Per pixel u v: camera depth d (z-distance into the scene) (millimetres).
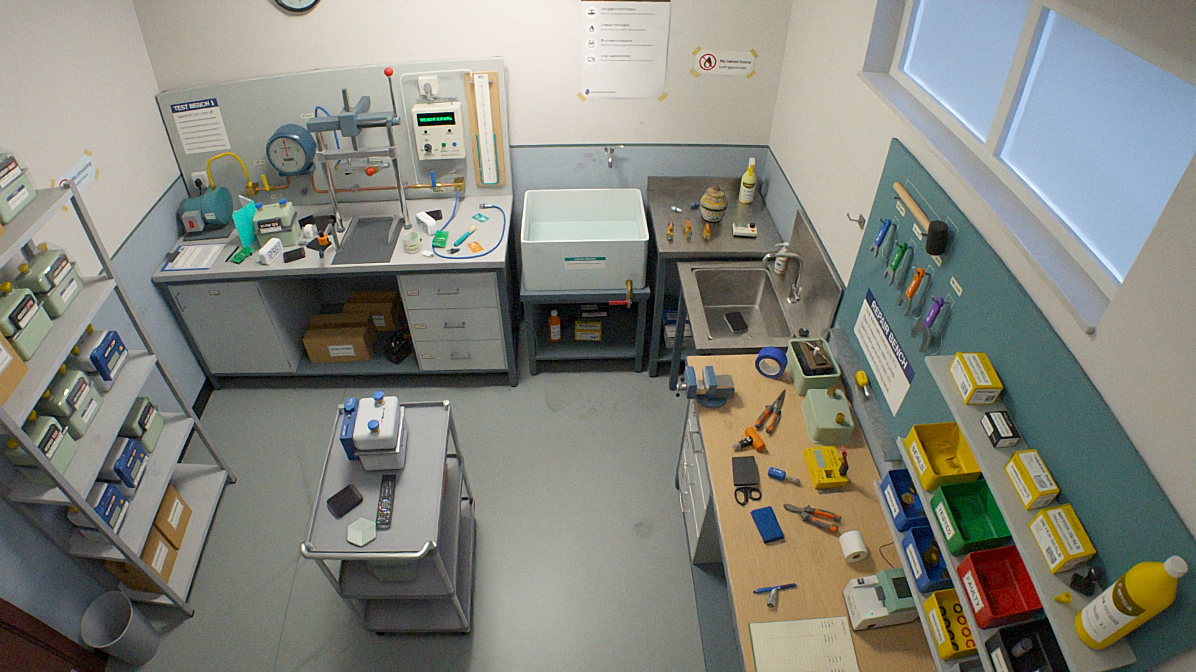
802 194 2844
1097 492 1060
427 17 2741
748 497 2037
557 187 3424
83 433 1996
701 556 2587
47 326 1813
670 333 3572
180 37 2624
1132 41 1038
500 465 3167
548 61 2939
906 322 1873
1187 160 968
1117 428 1020
